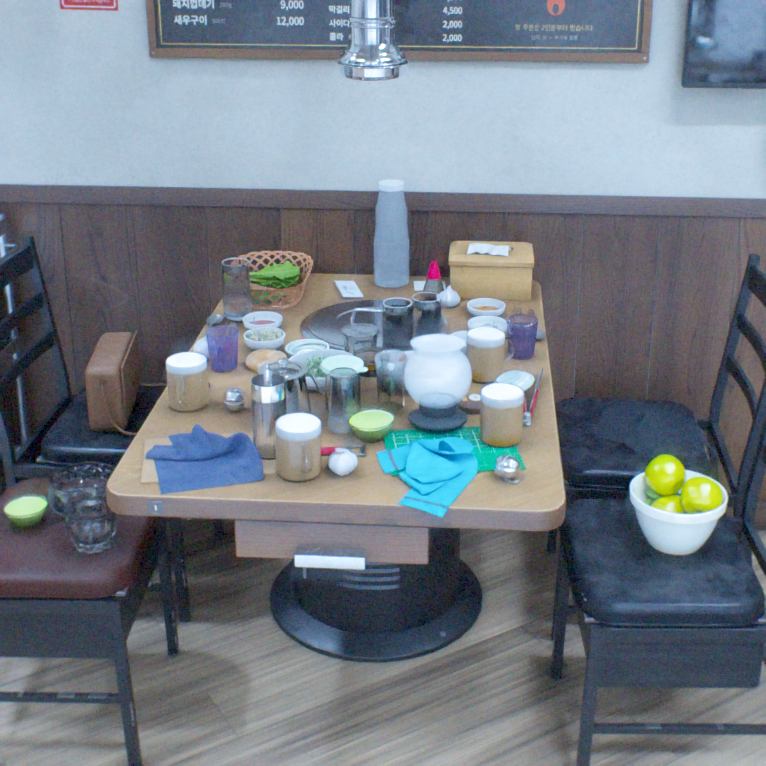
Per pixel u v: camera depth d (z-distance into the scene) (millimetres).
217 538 3273
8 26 2996
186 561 3165
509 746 2498
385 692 2662
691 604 2193
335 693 2658
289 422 2059
